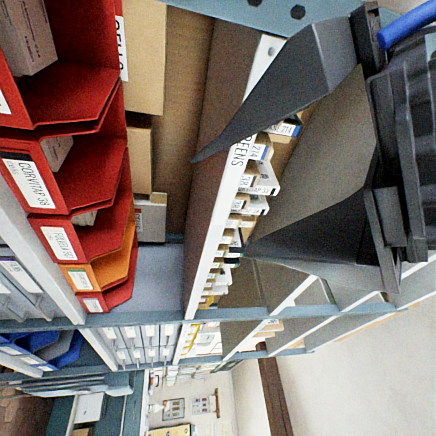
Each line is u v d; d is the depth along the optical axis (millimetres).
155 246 942
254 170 367
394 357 1347
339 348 1764
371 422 1469
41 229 388
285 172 757
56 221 381
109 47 406
